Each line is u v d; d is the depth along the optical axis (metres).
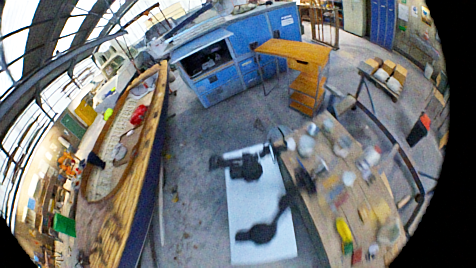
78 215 0.817
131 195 0.922
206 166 1.931
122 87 4.968
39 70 0.678
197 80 2.426
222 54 2.652
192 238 1.165
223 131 2.291
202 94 2.640
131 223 0.724
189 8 9.483
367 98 1.292
